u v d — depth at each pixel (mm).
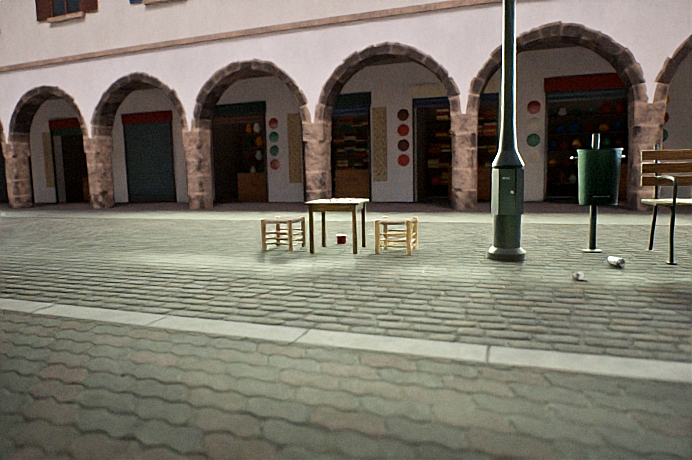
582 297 2624
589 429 1285
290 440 1271
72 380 1675
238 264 3859
